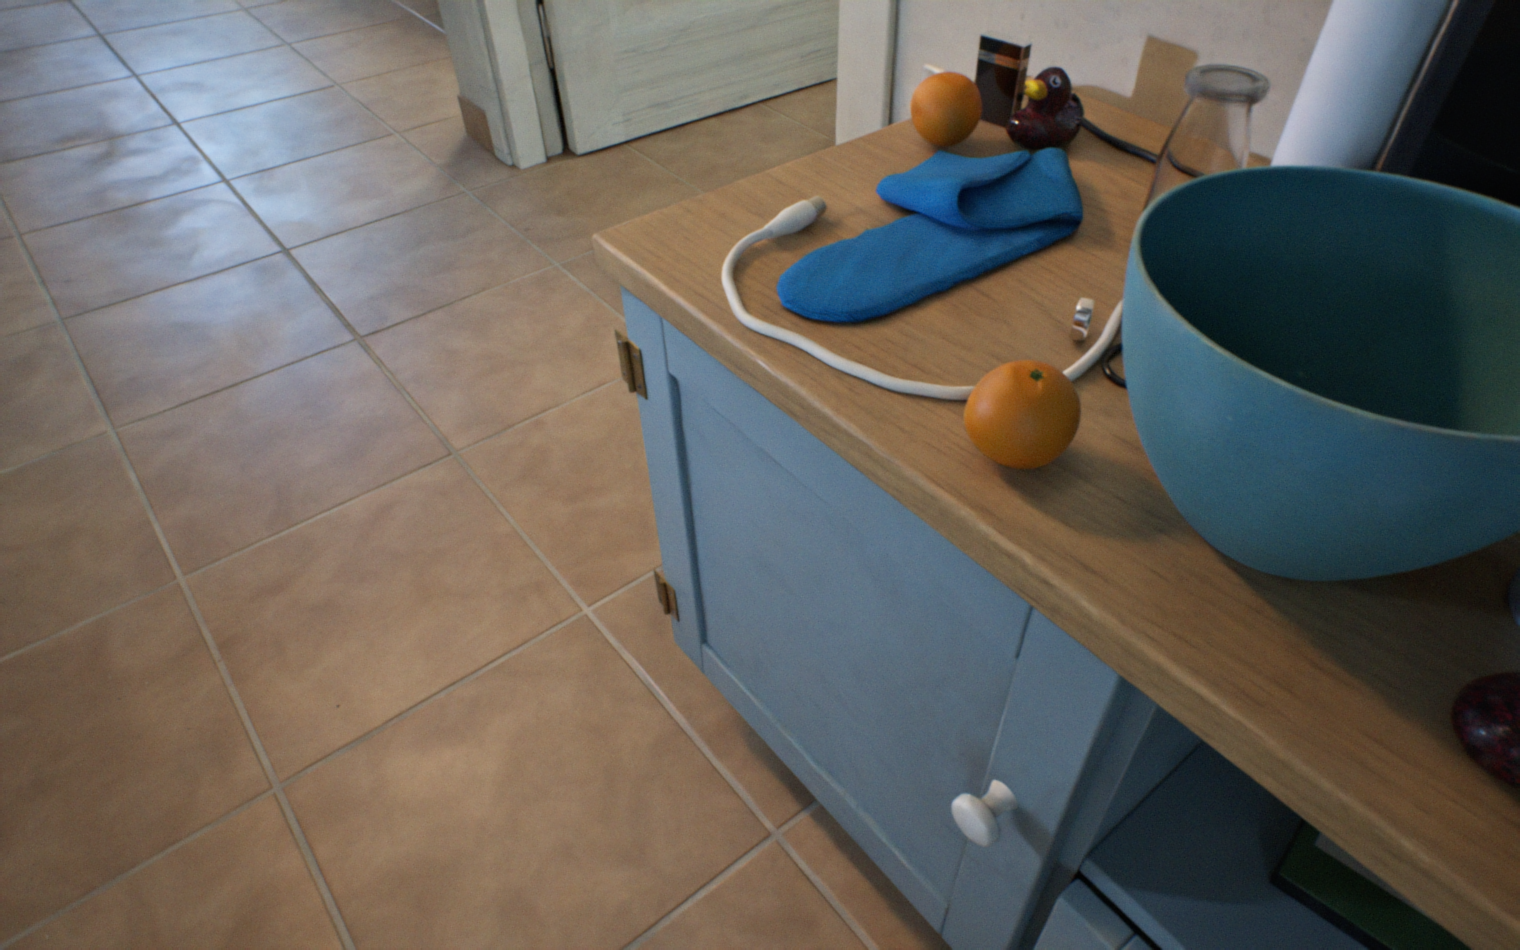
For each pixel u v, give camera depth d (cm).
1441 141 40.2
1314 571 35.9
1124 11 72.3
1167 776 56.4
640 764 90.2
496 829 85.5
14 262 157.0
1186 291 42.5
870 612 56.7
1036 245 58.2
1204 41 68.6
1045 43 79.0
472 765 90.1
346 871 82.8
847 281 54.9
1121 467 44.4
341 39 233.7
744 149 187.6
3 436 125.2
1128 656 37.8
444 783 88.8
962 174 60.8
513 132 176.5
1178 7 68.9
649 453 72.1
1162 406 34.4
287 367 136.3
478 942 78.4
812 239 59.8
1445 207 39.4
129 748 91.7
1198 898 51.1
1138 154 68.0
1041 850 52.1
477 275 153.9
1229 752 35.7
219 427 126.4
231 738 92.4
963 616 47.7
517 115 175.1
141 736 92.6
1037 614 42.6
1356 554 33.1
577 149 183.4
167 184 177.5
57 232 164.3
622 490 117.4
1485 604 38.4
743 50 193.7
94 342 140.6
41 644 100.7
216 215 168.8
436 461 121.6
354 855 83.8
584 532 112.2
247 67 220.2
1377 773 33.0
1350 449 29.1
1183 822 54.2
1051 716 45.4
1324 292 43.0
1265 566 37.7
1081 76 77.7
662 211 62.6
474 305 147.5
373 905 80.6
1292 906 50.8
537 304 147.6
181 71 218.1
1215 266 42.6
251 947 78.3
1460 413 40.2
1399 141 41.5
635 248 59.1
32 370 135.7
